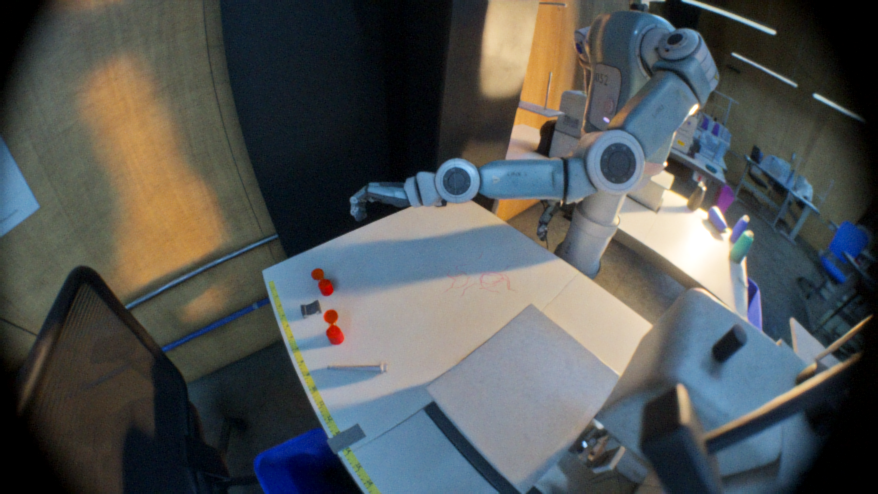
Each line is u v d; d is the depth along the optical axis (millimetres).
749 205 2239
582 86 1667
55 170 228
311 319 416
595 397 225
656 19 231
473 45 502
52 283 273
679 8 2328
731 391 67
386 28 721
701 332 106
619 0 1406
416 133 937
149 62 350
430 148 906
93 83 241
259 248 867
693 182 2743
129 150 419
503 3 462
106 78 268
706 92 198
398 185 370
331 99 682
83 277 177
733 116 2581
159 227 579
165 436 255
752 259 1451
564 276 491
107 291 238
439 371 354
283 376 999
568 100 791
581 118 782
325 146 748
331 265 516
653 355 126
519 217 1942
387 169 936
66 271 322
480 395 242
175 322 731
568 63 1419
